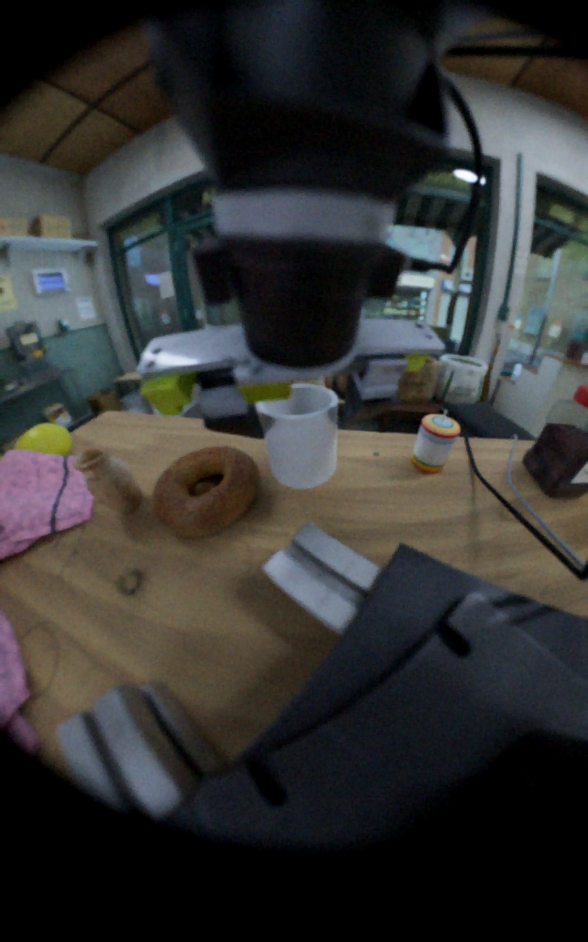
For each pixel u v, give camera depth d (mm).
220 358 78
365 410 127
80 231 1037
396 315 12143
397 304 11738
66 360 1402
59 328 1238
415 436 260
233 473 154
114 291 1669
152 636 63
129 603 75
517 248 1028
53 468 134
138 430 266
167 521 116
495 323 1420
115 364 2092
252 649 70
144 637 61
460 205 1734
